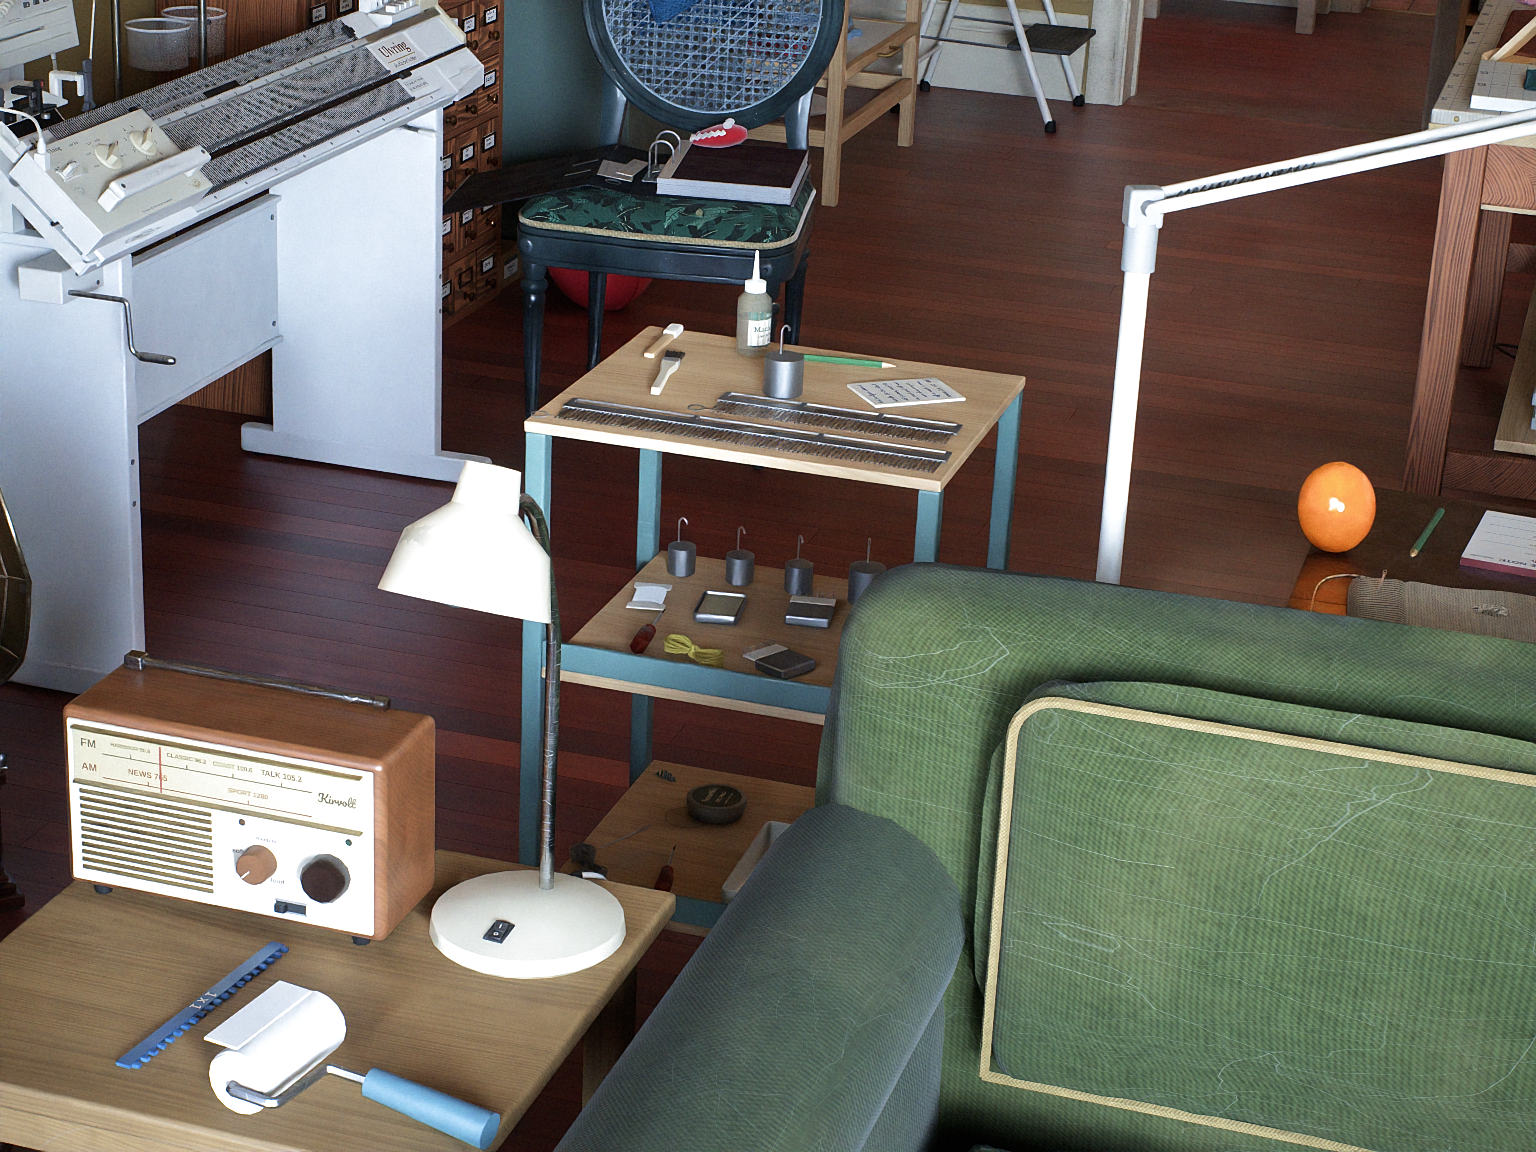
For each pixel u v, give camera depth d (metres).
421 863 2.240
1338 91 8.469
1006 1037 2.300
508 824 3.753
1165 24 9.349
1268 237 6.816
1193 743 2.169
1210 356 5.881
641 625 3.170
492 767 3.910
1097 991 2.239
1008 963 2.280
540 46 6.024
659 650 3.107
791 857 2.301
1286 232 6.869
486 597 1.979
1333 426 5.488
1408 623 2.554
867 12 8.250
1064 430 5.387
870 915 2.221
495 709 4.088
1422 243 6.833
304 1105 1.994
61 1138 2.042
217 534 4.676
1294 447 5.358
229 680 2.251
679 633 3.154
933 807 2.334
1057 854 2.220
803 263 5.345
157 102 4.053
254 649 4.246
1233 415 5.522
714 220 4.943
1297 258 6.647
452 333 5.777
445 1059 2.059
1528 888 2.107
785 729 4.072
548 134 6.085
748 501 4.942
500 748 3.968
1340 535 2.733
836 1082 2.048
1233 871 2.165
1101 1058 2.276
